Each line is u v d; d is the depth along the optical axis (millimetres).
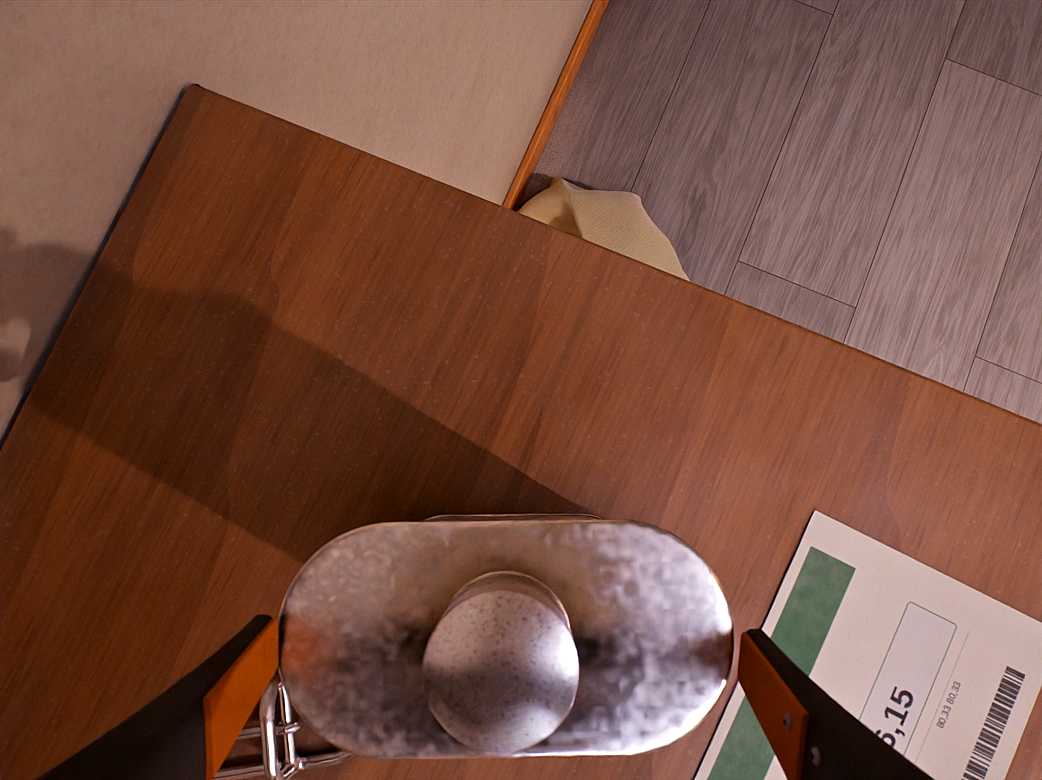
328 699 146
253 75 343
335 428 276
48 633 265
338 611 149
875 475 274
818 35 1168
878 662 264
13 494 272
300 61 378
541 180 1133
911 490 273
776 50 1164
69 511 272
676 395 278
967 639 265
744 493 273
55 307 279
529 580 146
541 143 1094
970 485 274
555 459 275
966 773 259
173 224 287
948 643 265
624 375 279
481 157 828
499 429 276
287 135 292
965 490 273
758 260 1116
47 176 250
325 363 280
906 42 1167
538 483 273
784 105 1151
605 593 149
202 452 275
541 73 956
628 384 279
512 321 282
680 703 146
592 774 259
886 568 269
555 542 151
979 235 1123
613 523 151
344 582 150
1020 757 260
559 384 279
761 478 274
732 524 272
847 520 272
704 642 148
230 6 307
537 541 151
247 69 337
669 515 272
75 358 280
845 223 1125
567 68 1084
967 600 267
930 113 1150
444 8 540
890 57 1163
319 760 255
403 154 581
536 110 1022
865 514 272
